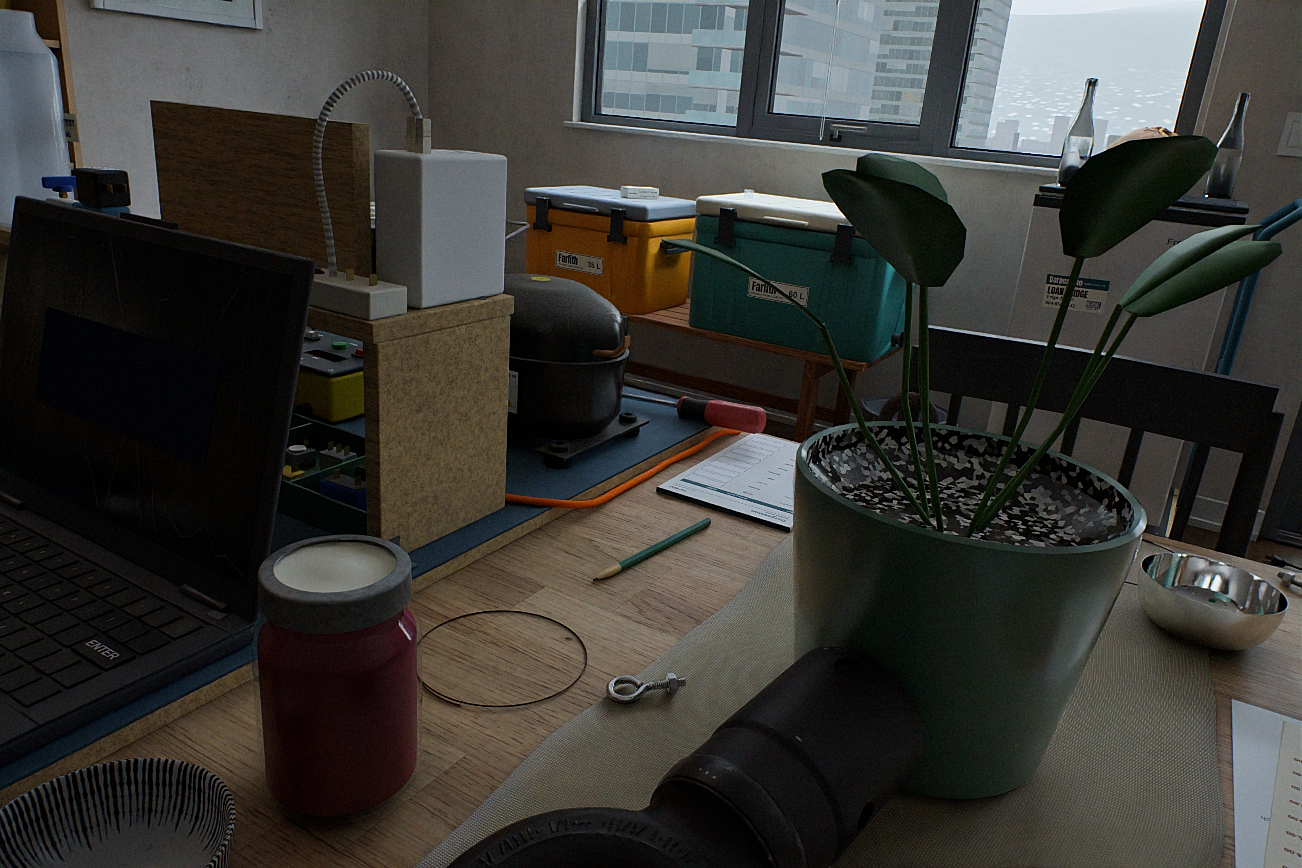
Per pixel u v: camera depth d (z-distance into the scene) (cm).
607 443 98.0
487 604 68.1
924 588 45.9
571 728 55.0
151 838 43.7
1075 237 42.6
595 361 90.2
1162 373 102.6
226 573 58.9
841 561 48.8
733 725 44.5
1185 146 38.1
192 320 60.3
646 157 362.7
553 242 326.1
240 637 57.3
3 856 40.3
